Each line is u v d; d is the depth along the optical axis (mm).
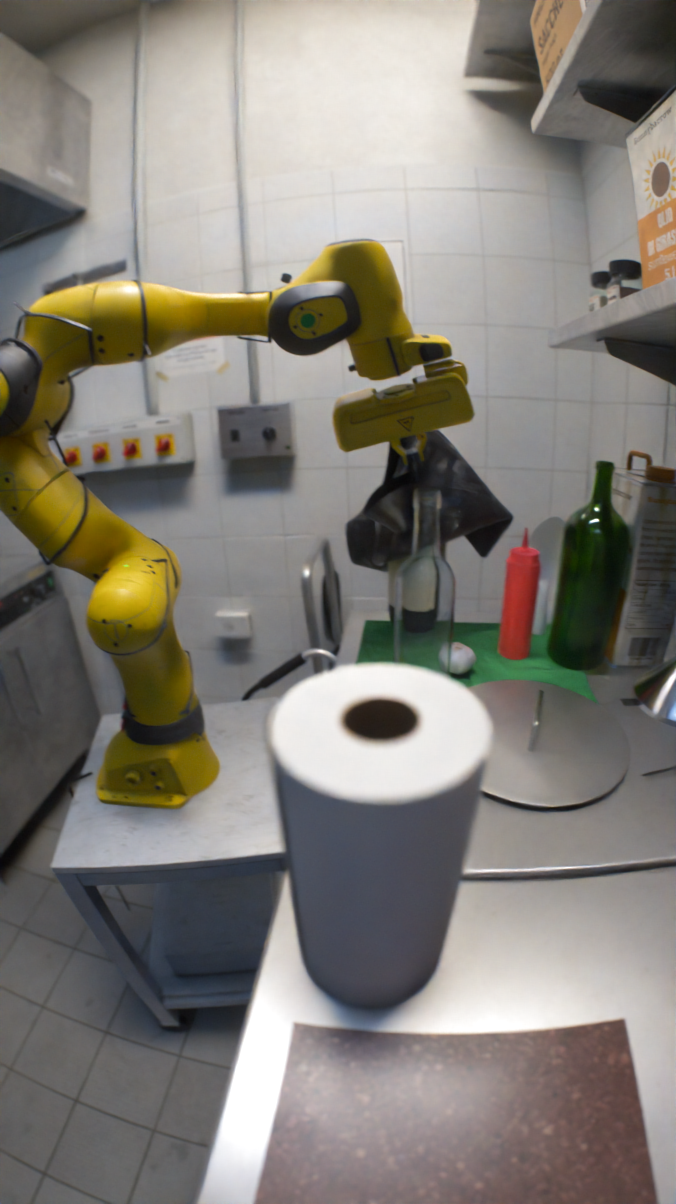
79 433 1354
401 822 192
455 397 601
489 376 1191
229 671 1703
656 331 437
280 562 1508
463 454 1291
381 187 1016
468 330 1150
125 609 546
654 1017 221
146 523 1524
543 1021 245
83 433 1352
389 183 1008
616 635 661
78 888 610
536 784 461
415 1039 248
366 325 531
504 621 713
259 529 1475
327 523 1435
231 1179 159
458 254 1068
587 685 635
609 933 299
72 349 491
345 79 874
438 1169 160
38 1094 653
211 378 1308
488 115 868
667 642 643
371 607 1521
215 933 865
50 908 1183
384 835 195
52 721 1492
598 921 312
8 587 1304
